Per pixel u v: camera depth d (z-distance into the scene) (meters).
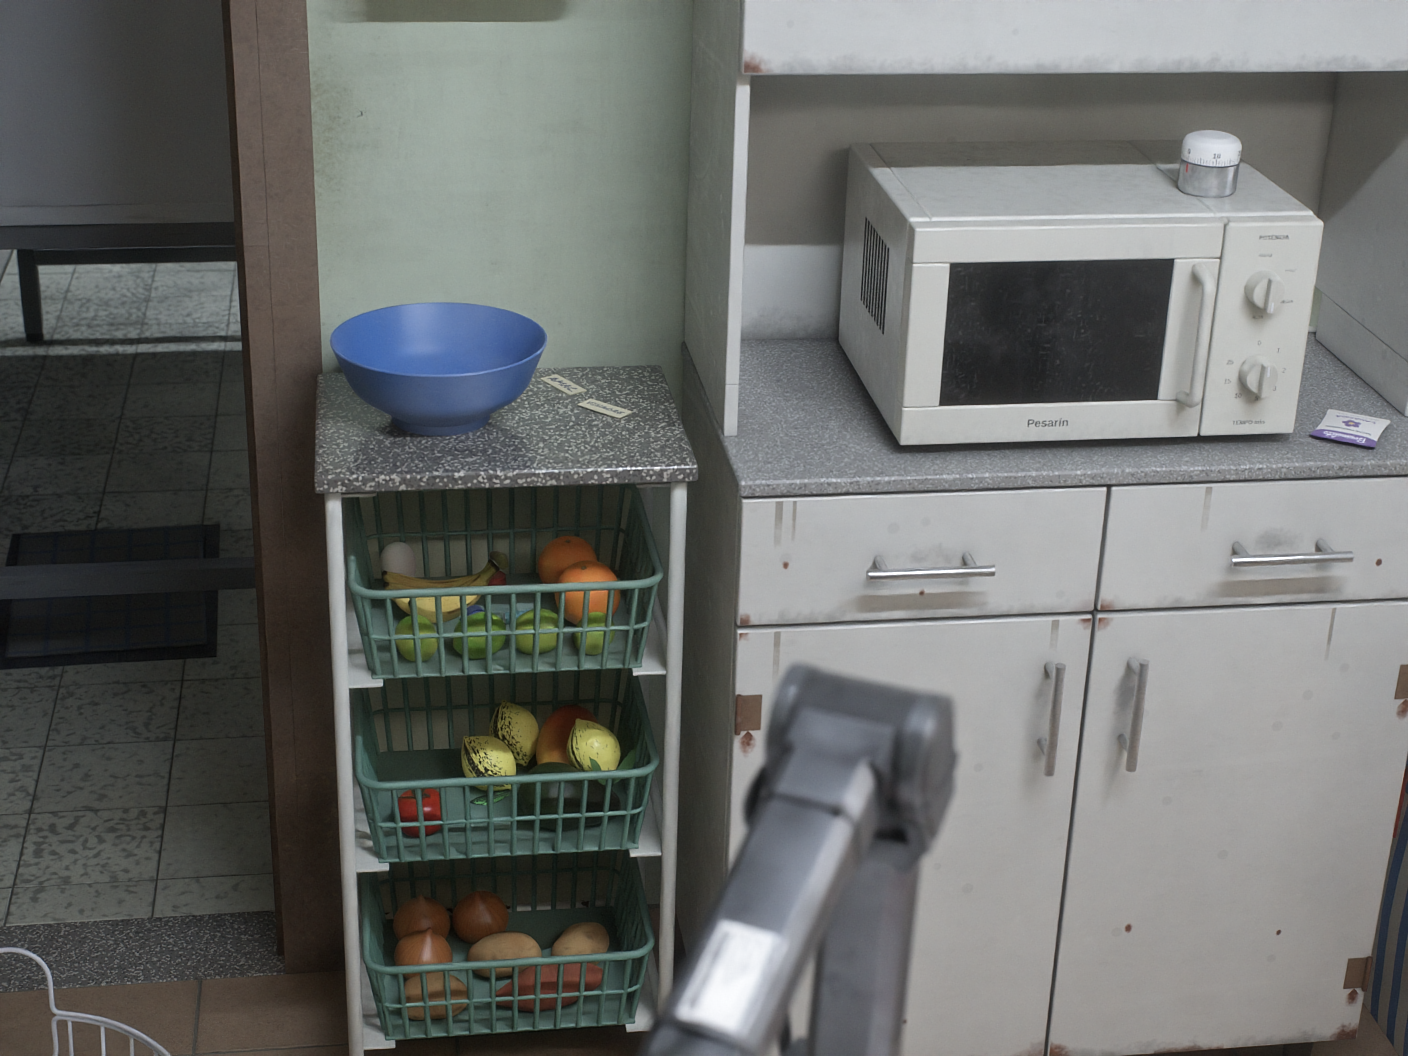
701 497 2.608
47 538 4.186
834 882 1.056
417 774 2.769
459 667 2.519
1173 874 2.614
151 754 3.501
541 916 2.936
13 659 3.761
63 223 3.328
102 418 4.750
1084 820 2.564
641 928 2.773
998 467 2.377
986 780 2.522
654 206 2.638
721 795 2.535
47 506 4.333
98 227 3.348
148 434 4.675
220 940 3.059
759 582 2.376
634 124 2.594
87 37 3.217
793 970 1.020
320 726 2.848
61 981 2.965
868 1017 1.214
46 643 3.808
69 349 5.118
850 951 1.207
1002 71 2.288
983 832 2.550
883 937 1.198
